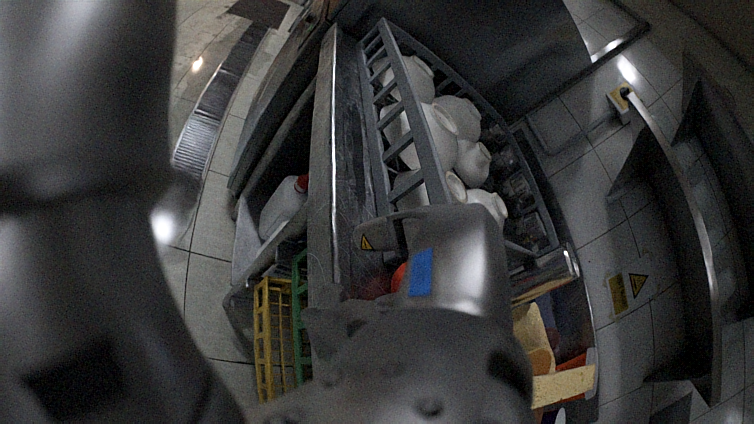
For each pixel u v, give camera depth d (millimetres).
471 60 661
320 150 330
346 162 341
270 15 2021
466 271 82
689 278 234
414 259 97
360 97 441
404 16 540
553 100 779
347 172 333
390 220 185
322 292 155
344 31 565
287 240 479
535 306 436
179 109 1079
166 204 893
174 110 1054
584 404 437
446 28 572
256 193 1007
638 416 249
